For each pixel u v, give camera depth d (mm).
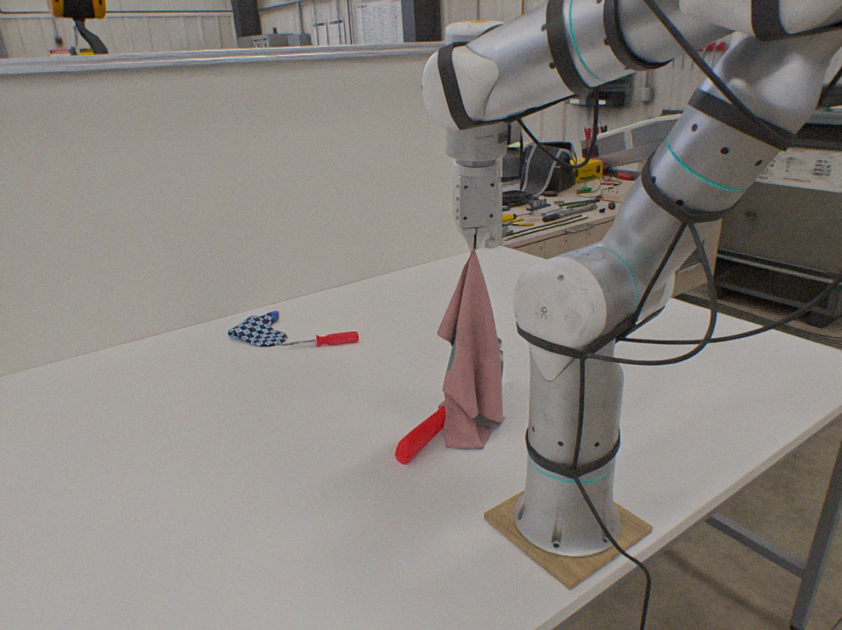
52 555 926
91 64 1373
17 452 1184
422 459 1106
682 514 946
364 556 897
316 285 1921
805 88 566
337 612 808
